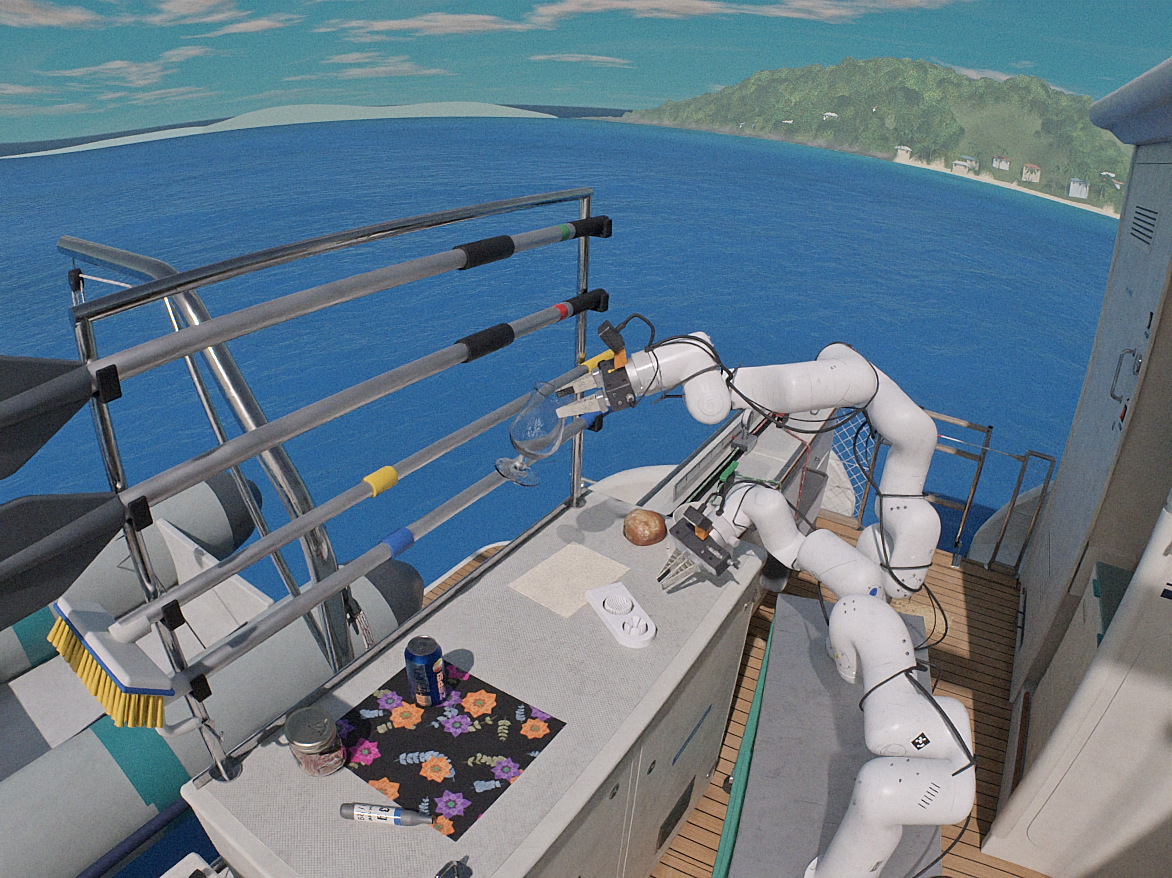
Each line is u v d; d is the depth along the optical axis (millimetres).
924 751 872
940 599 2843
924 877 943
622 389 1152
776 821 1079
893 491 1270
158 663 2264
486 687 1195
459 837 911
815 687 1377
